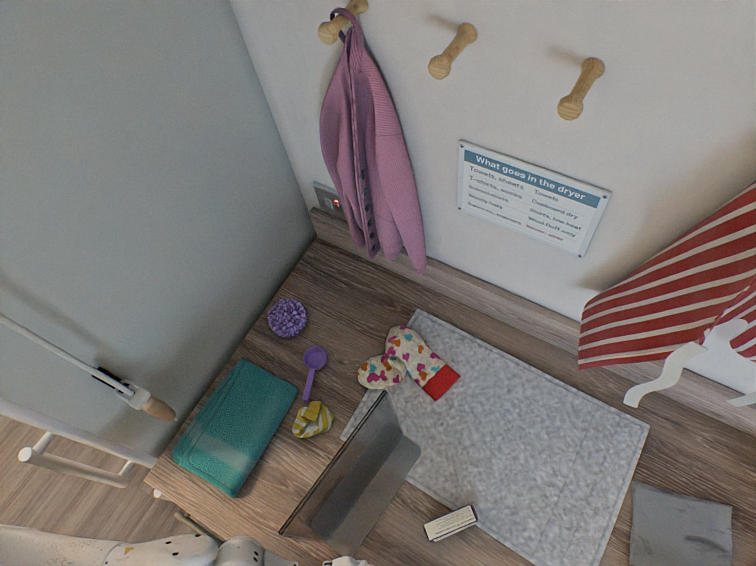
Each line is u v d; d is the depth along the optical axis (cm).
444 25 59.6
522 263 90.8
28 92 56.1
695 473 91.0
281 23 73.3
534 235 81.3
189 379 103.6
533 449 95.2
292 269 122.5
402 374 101.5
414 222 89.7
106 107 64.8
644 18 47.8
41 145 59.6
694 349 53.9
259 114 90.4
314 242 121.4
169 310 90.2
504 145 70.0
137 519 184.4
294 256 120.8
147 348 89.1
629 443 94.0
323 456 98.7
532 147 67.7
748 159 53.7
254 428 100.4
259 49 80.5
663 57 49.8
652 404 97.1
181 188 81.3
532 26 54.1
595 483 91.5
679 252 61.1
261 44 79.3
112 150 67.9
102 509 187.2
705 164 56.7
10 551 75.8
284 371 107.3
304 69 78.8
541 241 81.7
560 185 69.6
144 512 185.2
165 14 66.8
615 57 52.2
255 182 97.0
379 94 69.3
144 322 85.9
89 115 63.2
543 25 53.4
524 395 99.8
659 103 53.8
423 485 94.2
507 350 104.7
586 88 51.8
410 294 112.6
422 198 90.5
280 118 93.3
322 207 111.2
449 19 58.6
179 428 107.4
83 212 67.8
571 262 83.3
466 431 97.8
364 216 90.5
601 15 49.6
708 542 85.6
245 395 103.9
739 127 51.5
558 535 88.3
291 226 114.4
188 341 98.4
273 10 72.0
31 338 64.2
